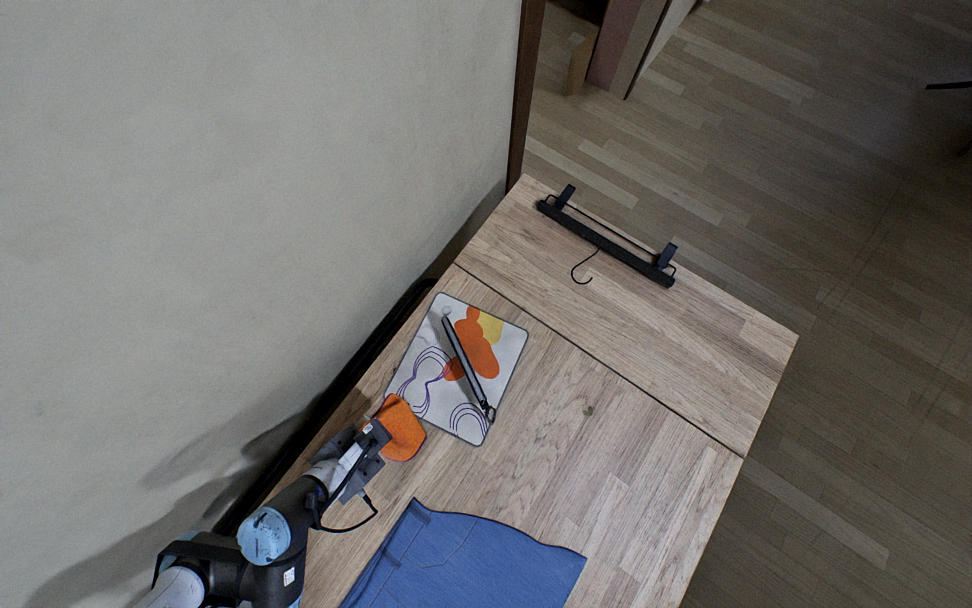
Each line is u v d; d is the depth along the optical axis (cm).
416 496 70.1
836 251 182.6
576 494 70.1
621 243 86.8
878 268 179.7
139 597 69.7
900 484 150.0
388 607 64.2
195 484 64.0
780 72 219.3
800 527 145.4
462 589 65.0
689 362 77.9
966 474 151.1
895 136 204.4
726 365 77.7
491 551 66.8
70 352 34.1
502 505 69.6
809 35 228.6
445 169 76.2
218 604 48.6
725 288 176.8
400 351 78.8
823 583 139.6
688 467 71.5
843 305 173.9
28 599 46.7
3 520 37.8
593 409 75.0
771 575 140.4
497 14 60.8
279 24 33.3
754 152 201.3
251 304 50.6
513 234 87.5
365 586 65.1
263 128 37.6
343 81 42.6
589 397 75.7
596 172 197.6
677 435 73.4
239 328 51.2
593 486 70.6
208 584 47.3
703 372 77.3
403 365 77.7
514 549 66.9
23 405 33.2
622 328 80.3
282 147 40.7
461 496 70.1
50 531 43.6
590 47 195.0
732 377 76.9
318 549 67.5
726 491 70.2
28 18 21.5
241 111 34.8
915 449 154.1
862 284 177.1
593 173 197.5
